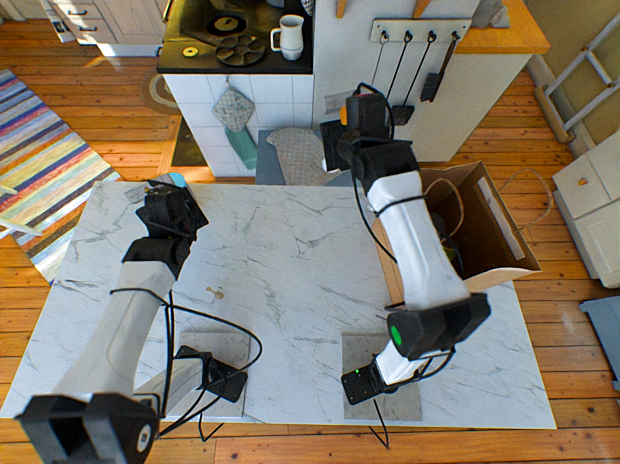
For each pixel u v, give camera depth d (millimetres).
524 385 687
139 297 361
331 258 821
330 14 993
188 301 761
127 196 506
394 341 392
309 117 1434
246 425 1309
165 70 1172
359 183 1280
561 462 1268
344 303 766
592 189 1568
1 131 2043
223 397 650
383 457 1266
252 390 674
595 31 1896
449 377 692
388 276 768
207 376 564
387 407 655
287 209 889
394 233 360
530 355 717
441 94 1373
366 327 740
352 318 749
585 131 1959
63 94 2224
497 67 1245
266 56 1206
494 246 597
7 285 1570
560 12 2147
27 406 268
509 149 2054
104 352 308
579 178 1640
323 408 660
